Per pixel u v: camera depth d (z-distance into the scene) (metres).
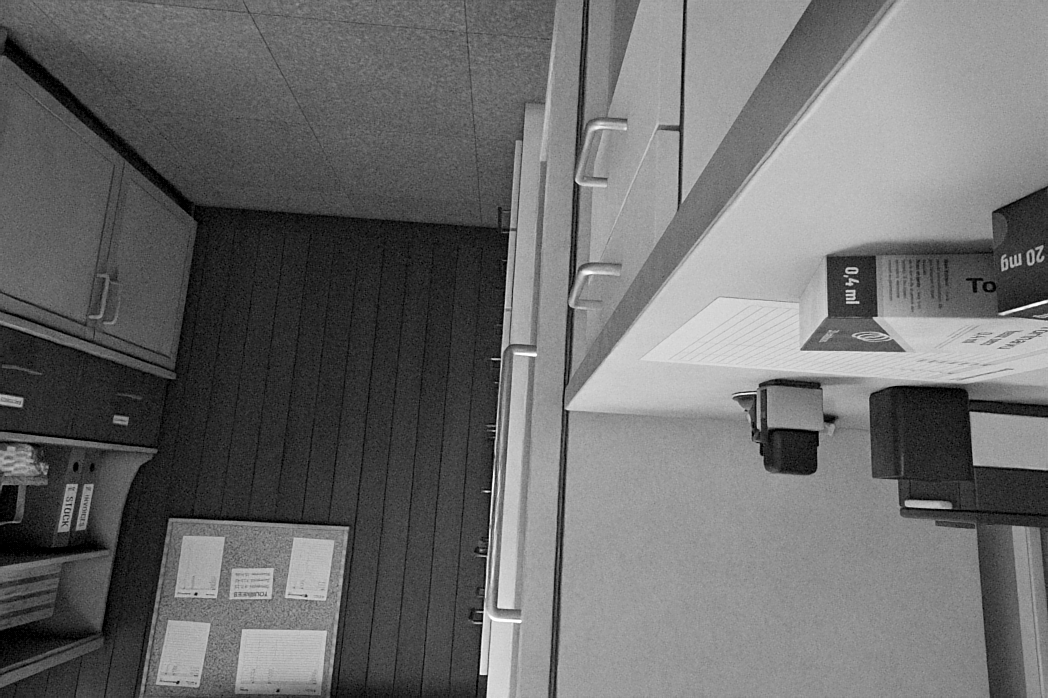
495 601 1.046
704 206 0.323
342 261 2.819
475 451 2.702
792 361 0.590
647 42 0.639
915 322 0.333
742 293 0.409
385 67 1.816
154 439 2.619
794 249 0.335
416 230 2.856
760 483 1.073
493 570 1.052
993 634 1.080
